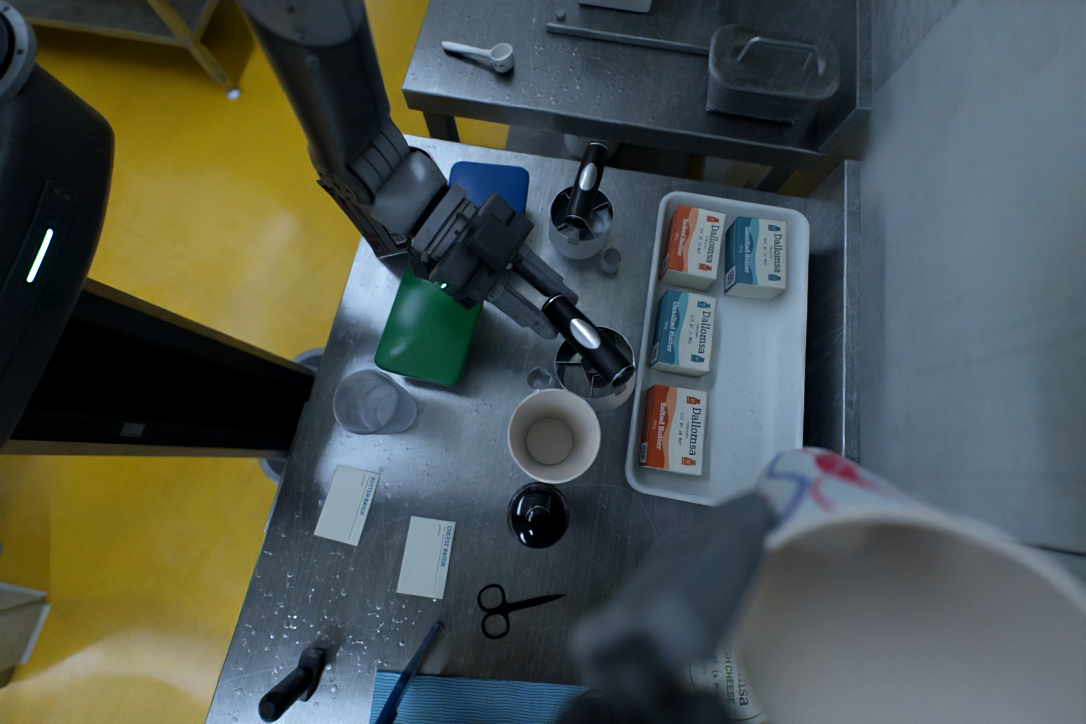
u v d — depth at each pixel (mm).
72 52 1749
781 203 601
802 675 153
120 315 596
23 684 1197
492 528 495
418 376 484
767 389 532
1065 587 99
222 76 1615
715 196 604
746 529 122
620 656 83
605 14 645
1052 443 317
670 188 607
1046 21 378
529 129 1396
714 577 103
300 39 214
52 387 530
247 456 936
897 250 504
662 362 500
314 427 523
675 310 515
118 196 1583
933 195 467
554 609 474
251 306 1477
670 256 533
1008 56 408
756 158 628
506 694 451
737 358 543
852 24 565
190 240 1539
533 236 588
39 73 310
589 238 587
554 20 642
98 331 571
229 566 1273
